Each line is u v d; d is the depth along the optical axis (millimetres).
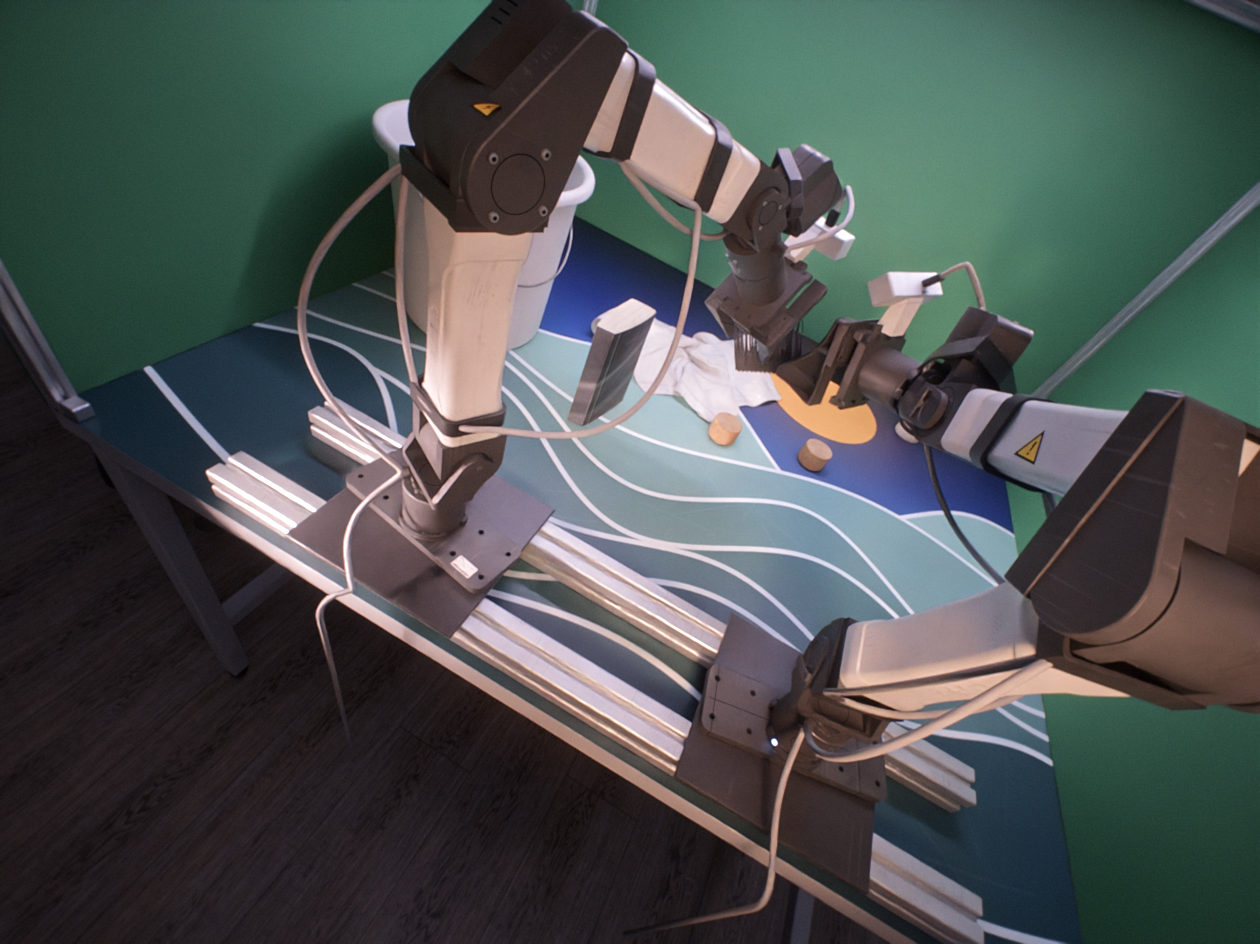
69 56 465
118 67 497
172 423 618
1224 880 467
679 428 903
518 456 749
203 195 618
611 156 347
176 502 1308
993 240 1040
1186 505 227
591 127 315
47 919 821
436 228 354
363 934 914
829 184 522
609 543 696
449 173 314
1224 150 854
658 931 1040
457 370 419
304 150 699
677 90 1104
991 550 944
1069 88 882
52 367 553
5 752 928
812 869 512
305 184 725
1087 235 980
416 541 552
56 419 1354
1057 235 997
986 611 327
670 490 797
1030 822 615
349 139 750
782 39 991
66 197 510
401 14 725
